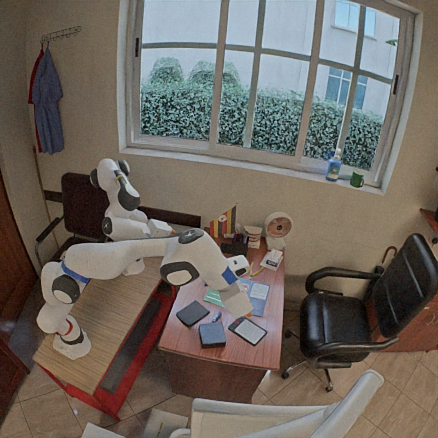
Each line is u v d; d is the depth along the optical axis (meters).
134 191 1.065
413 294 1.159
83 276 0.765
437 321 1.450
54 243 2.382
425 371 1.615
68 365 1.092
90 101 1.578
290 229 1.769
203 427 0.496
